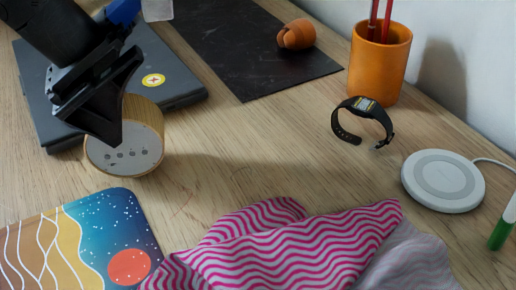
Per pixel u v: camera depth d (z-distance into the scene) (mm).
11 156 546
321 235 426
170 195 496
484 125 577
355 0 727
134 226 461
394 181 508
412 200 485
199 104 623
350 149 550
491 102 553
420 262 402
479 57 546
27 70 659
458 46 571
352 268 393
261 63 699
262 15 830
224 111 611
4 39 796
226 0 885
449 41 582
